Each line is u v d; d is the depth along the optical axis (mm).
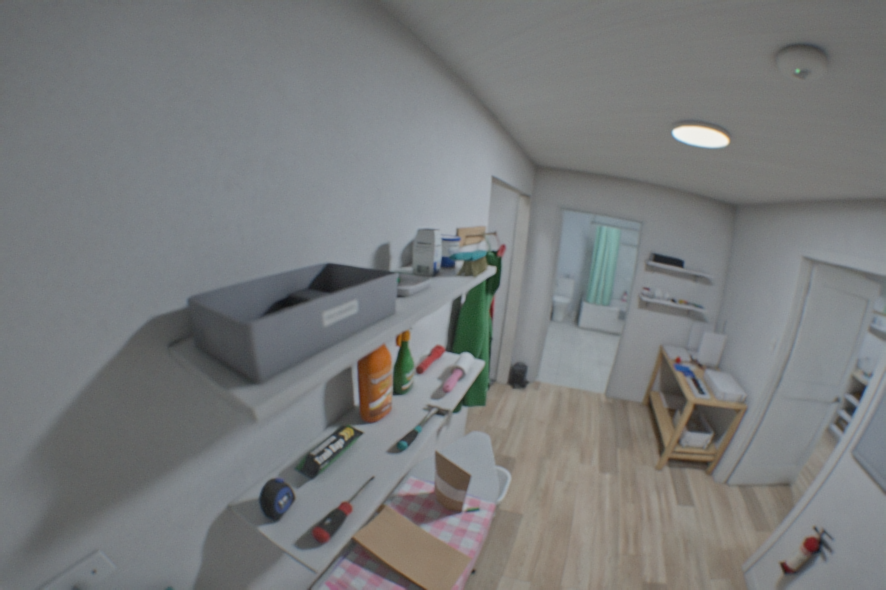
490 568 1428
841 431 1717
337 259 680
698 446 2057
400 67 712
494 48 778
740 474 1684
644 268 2959
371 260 804
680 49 499
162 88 235
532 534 1678
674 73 632
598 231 5216
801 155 694
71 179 166
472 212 1471
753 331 1904
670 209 2702
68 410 182
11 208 107
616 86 868
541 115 1422
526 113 1430
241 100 359
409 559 760
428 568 742
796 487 1406
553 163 2826
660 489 1917
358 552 789
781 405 1470
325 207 611
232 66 318
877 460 402
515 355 3729
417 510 1005
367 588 660
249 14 296
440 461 1034
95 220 208
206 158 340
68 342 189
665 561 1261
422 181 972
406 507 1014
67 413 180
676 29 427
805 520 697
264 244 486
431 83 881
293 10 363
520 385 3596
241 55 323
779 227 1575
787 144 685
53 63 97
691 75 600
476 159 1400
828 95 309
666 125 1084
